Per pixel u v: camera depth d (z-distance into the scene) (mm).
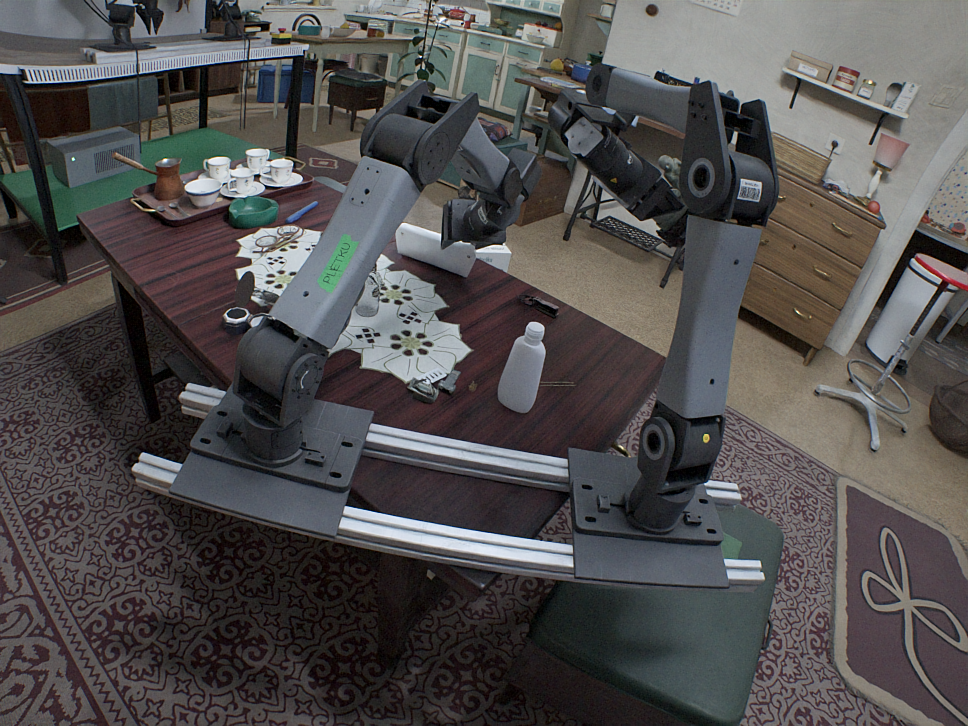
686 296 494
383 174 525
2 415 1204
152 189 1160
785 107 2196
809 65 1905
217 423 580
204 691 826
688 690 617
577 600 726
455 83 5231
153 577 990
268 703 844
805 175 2001
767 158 443
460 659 1010
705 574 539
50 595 878
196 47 1745
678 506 541
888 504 1570
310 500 538
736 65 2255
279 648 947
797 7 1947
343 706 877
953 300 3529
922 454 1884
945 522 1550
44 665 779
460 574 542
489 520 605
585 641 673
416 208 2850
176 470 533
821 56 1978
